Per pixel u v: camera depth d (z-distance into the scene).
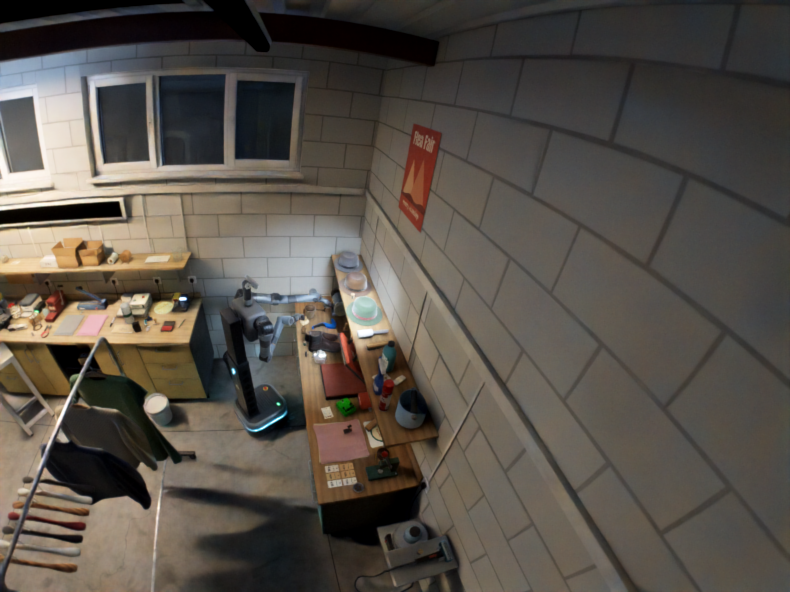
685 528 0.418
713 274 0.446
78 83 1.539
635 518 0.541
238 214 2.633
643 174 0.583
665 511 0.475
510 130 1.019
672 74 0.466
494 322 1.159
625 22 0.534
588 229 0.751
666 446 0.511
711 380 0.439
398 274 2.150
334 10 1.175
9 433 1.687
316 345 2.602
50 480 0.775
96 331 2.159
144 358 2.345
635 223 0.616
